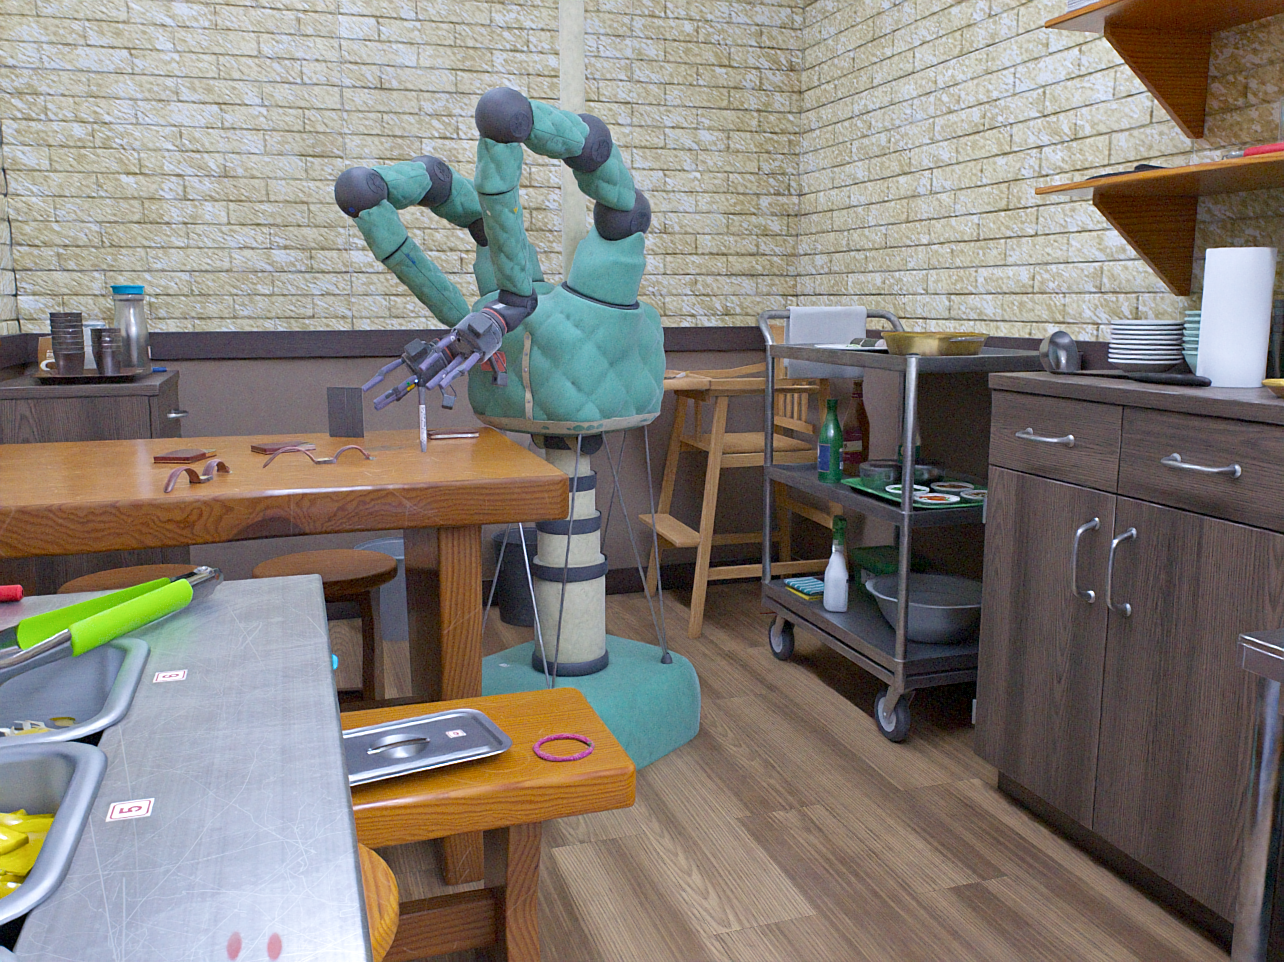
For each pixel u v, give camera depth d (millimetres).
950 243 2864
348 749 1345
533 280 2298
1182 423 1631
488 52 3271
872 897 1812
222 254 3123
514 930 1413
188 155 3055
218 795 442
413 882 1860
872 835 2022
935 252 2919
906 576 2293
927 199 2941
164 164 3039
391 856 1947
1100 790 1843
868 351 2618
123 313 2860
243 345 3161
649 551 3698
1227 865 1595
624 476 3625
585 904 1792
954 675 2381
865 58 3209
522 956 1413
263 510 1538
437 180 2184
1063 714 1923
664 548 3605
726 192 3589
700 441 3343
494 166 1857
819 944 1681
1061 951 1662
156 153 3029
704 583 3187
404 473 1691
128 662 595
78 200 2987
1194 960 1639
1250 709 1541
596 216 2110
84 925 350
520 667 2412
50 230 2975
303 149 3148
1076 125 2390
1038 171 2510
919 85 2949
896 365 2274
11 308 2916
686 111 3495
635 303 2206
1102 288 2333
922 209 2967
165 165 3040
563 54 2219
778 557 3847
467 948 1465
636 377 2233
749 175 3600
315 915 356
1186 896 1751
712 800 2163
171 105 3021
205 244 3105
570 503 2313
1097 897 1812
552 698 1579
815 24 3505
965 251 2791
